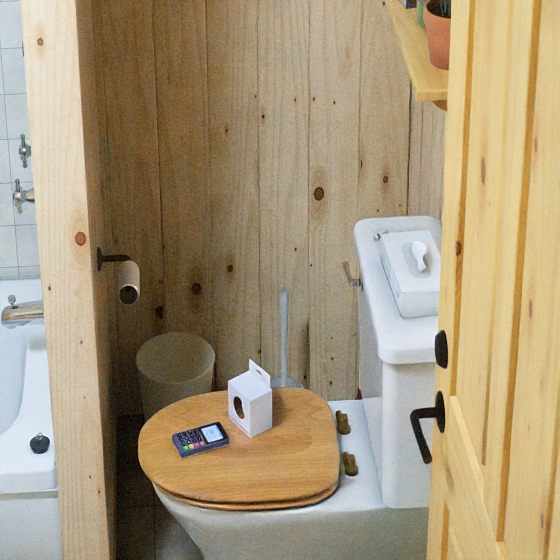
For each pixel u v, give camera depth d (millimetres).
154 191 4161
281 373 4416
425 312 3319
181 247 4235
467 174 2501
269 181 4167
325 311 4340
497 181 2268
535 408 2114
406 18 3198
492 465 2372
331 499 3503
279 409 3692
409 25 3170
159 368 4298
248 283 4291
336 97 4078
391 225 3628
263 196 4185
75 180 3274
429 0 3014
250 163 4143
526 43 2055
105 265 4205
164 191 4163
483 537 2455
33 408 3773
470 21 2394
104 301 4063
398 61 4046
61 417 3513
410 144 4132
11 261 4215
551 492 2063
